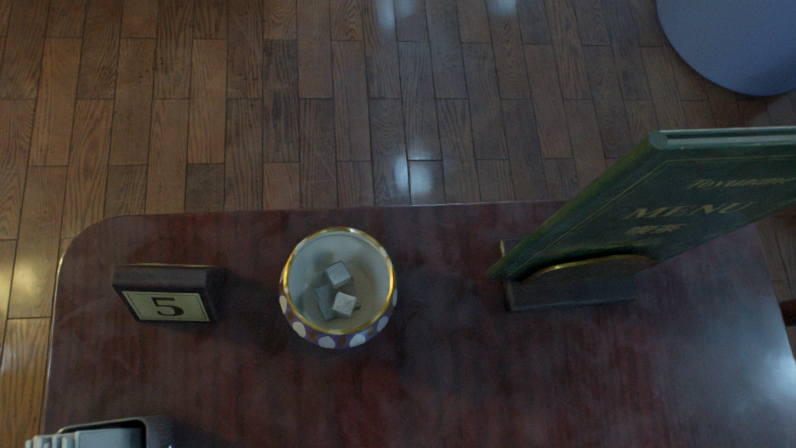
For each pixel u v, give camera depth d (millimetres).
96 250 405
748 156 222
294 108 1170
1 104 1095
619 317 438
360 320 405
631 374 425
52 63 1135
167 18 1199
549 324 429
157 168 1094
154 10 1201
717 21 1212
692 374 431
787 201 293
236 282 410
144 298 359
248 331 401
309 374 397
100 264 402
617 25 1345
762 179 252
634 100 1283
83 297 394
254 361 395
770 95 1338
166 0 1212
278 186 1113
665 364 431
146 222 415
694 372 432
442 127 1199
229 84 1169
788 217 1238
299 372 396
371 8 1271
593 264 370
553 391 414
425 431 394
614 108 1270
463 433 397
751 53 1212
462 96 1229
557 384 416
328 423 388
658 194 258
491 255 441
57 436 258
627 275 425
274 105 1167
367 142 1167
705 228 332
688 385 428
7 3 1163
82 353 382
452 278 431
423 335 415
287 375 395
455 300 426
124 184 1076
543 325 429
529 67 1275
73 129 1097
